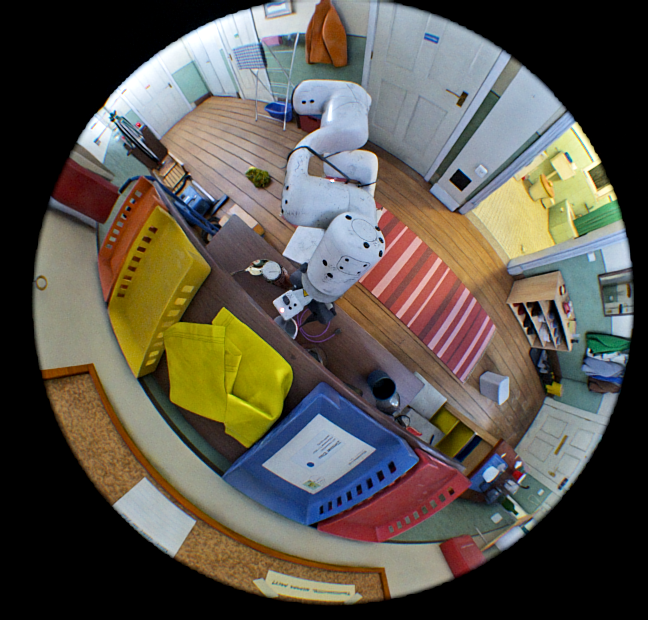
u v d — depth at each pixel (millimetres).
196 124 1655
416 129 1073
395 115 1063
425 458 200
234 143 1578
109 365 151
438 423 1115
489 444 566
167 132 1687
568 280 729
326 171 463
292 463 231
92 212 171
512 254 1476
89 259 180
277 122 1596
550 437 778
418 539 183
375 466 230
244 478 210
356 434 236
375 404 619
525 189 1558
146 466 88
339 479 229
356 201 234
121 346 195
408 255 1463
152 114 1017
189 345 246
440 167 1265
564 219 1085
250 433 224
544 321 1092
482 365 1400
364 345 634
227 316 250
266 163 1541
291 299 297
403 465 195
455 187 1244
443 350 1410
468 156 884
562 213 1135
